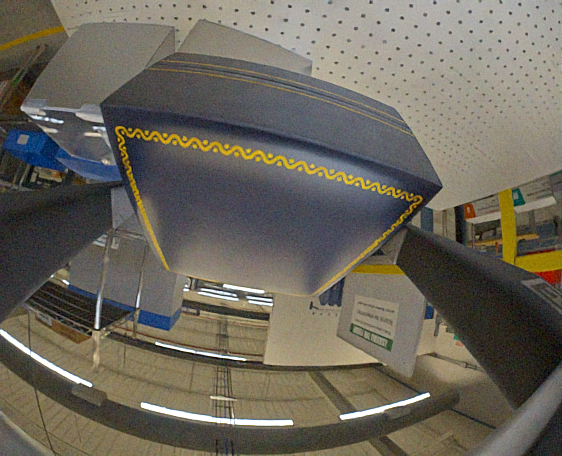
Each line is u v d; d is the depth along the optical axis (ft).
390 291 4.036
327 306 11.811
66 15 0.618
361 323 4.659
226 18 0.840
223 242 0.243
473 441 5.109
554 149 0.787
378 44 0.838
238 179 0.167
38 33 2.018
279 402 14.607
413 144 0.190
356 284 5.334
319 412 13.383
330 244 0.225
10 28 1.426
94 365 1.790
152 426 5.388
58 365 9.547
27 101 0.578
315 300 11.753
